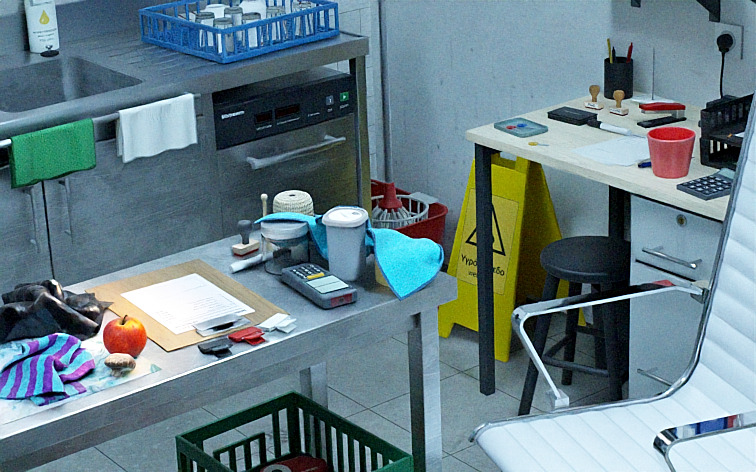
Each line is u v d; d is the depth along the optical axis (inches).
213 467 112.01
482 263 159.67
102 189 153.47
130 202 155.69
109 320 103.28
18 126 146.39
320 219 108.02
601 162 143.72
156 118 152.27
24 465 91.82
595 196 173.94
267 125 164.49
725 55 153.56
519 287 184.48
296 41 166.24
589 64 169.81
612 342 150.15
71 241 151.18
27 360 94.30
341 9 197.43
